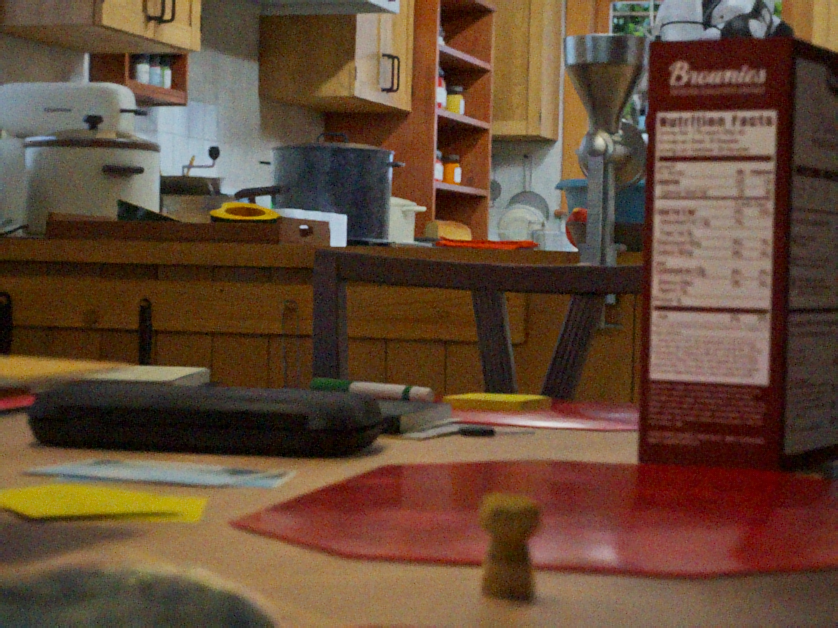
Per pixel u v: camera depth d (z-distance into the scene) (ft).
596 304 6.652
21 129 14.150
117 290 11.407
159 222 11.397
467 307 10.813
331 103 21.066
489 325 6.784
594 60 10.281
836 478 4.049
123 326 11.400
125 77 16.575
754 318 4.217
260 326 11.160
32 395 5.857
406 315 10.913
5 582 1.550
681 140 4.294
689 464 4.292
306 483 3.795
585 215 11.391
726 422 4.250
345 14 20.128
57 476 3.813
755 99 4.211
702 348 4.275
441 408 5.257
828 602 2.559
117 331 11.483
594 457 4.468
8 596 1.558
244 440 4.271
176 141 18.437
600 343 10.673
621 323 10.638
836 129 4.458
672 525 3.235
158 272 11.405
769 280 4.200
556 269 6.704
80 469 3.871
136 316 11.376
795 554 2.934
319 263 6.999
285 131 21.179
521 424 5.273
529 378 10.788
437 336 10.865
